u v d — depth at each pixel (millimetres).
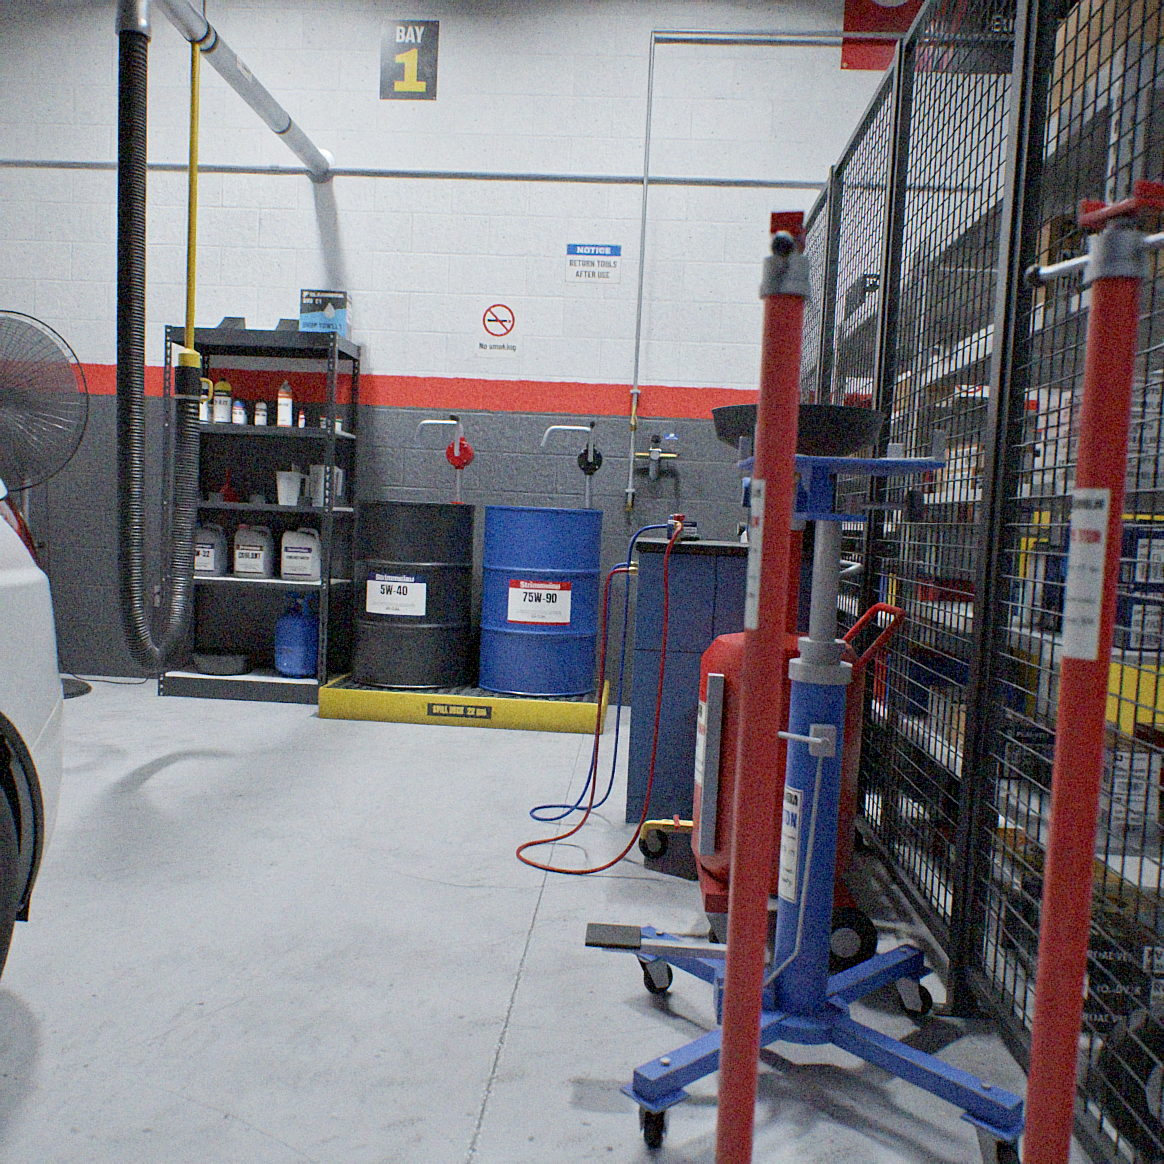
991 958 2182
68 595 5488
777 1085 1780
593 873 2801
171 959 2157
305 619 5081
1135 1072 1587
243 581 4965
